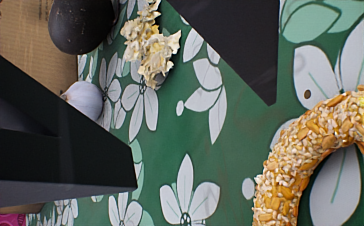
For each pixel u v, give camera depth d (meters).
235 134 0.249
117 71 0.456
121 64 0.447
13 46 0.579
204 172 0.275
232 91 0.256
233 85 0.256
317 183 0.189
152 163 0.346
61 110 0.081
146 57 0.341
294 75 0.210
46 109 0.078
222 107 0.264
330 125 0.166
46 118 0.076
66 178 0.072
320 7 0.199
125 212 0.387
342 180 0.177
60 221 0.604
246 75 0.061
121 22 0.464
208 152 0.273
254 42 0.054
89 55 0.569
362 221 0.166
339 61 0.185
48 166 0.070
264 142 0.225
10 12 0.605
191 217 0.283
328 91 0.189
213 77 0.277
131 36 0.368
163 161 0.329
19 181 0.065
